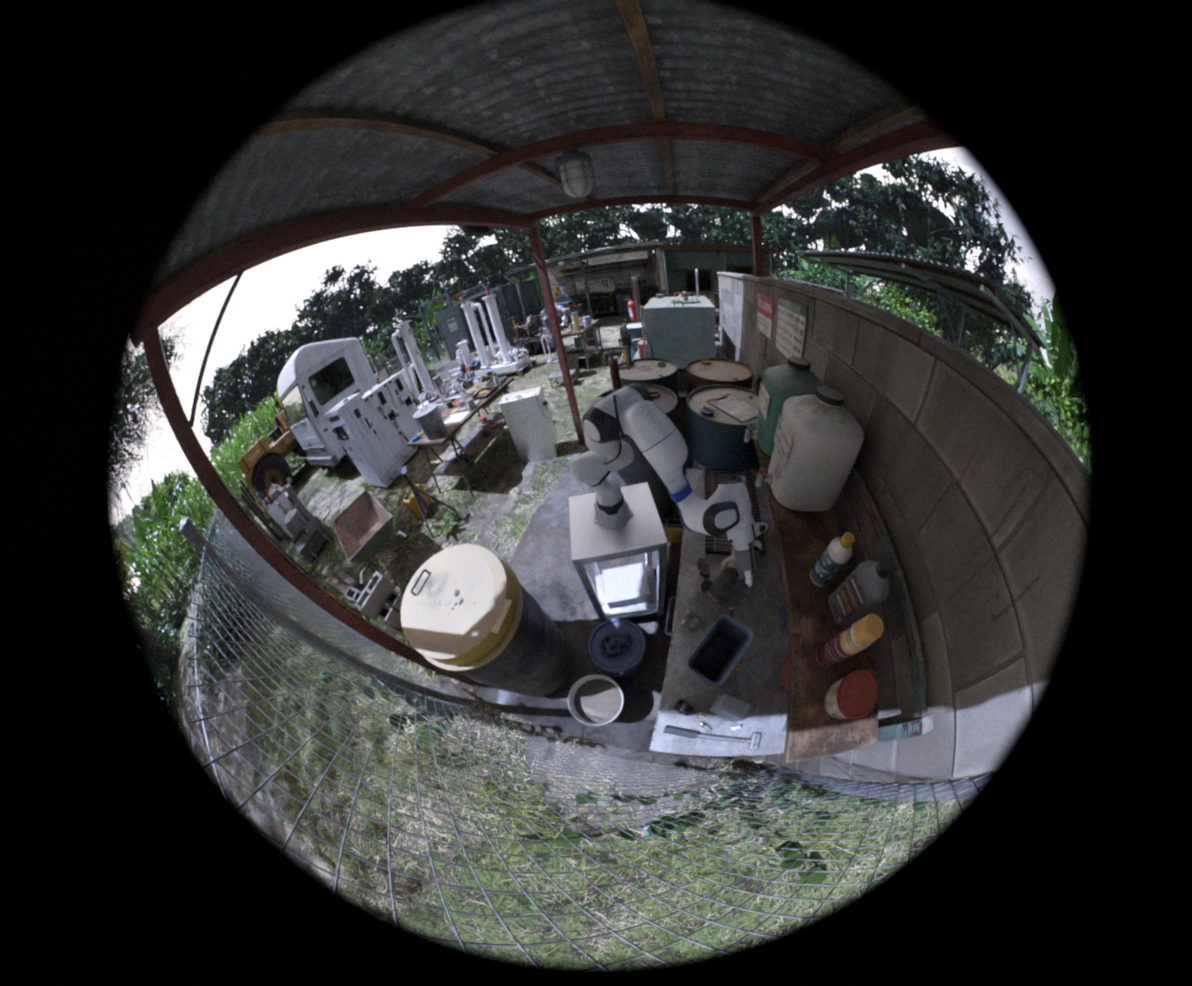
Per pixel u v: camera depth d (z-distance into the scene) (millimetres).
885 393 506
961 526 225
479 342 6129
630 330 4471
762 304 1602
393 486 3550
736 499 694
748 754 479
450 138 362
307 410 3068
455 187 712
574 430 3737
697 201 1406
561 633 1569
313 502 3824
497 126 413
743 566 715
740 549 719
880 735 214
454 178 673
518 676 1039
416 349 4882
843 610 460
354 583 2107
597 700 1208
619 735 1162
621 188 1408
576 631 1734
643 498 1348
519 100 279
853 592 433
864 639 305
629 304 4854
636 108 375
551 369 6052
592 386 4827
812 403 638
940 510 298
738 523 699
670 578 1931
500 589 960
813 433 603
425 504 2591
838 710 297
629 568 1784
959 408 227
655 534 1176
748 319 2100
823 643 453
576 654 1606
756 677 668
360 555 1877
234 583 321
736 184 1072
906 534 416
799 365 779
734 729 541
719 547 1083
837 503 825
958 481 246
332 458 3721
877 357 514
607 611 1674
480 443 3306
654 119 416
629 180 1225
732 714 539
